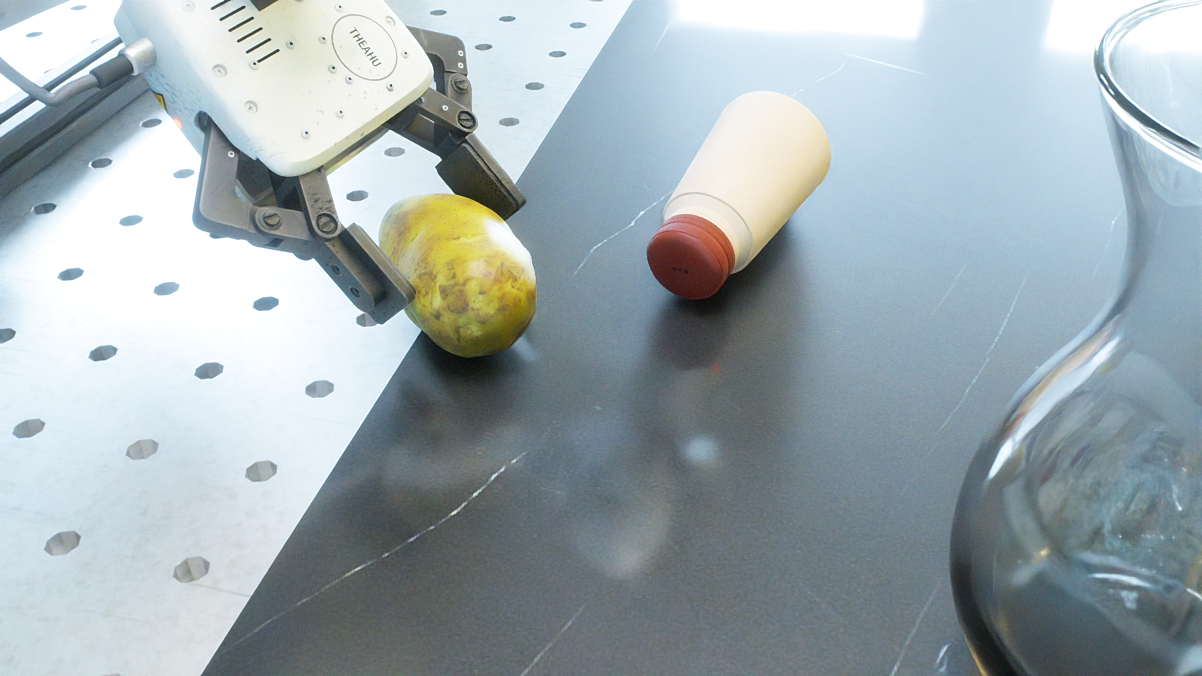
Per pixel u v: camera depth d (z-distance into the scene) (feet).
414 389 1.566
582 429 1.497
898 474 1.425
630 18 2.633
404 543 1.339
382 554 1.326
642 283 1.767
